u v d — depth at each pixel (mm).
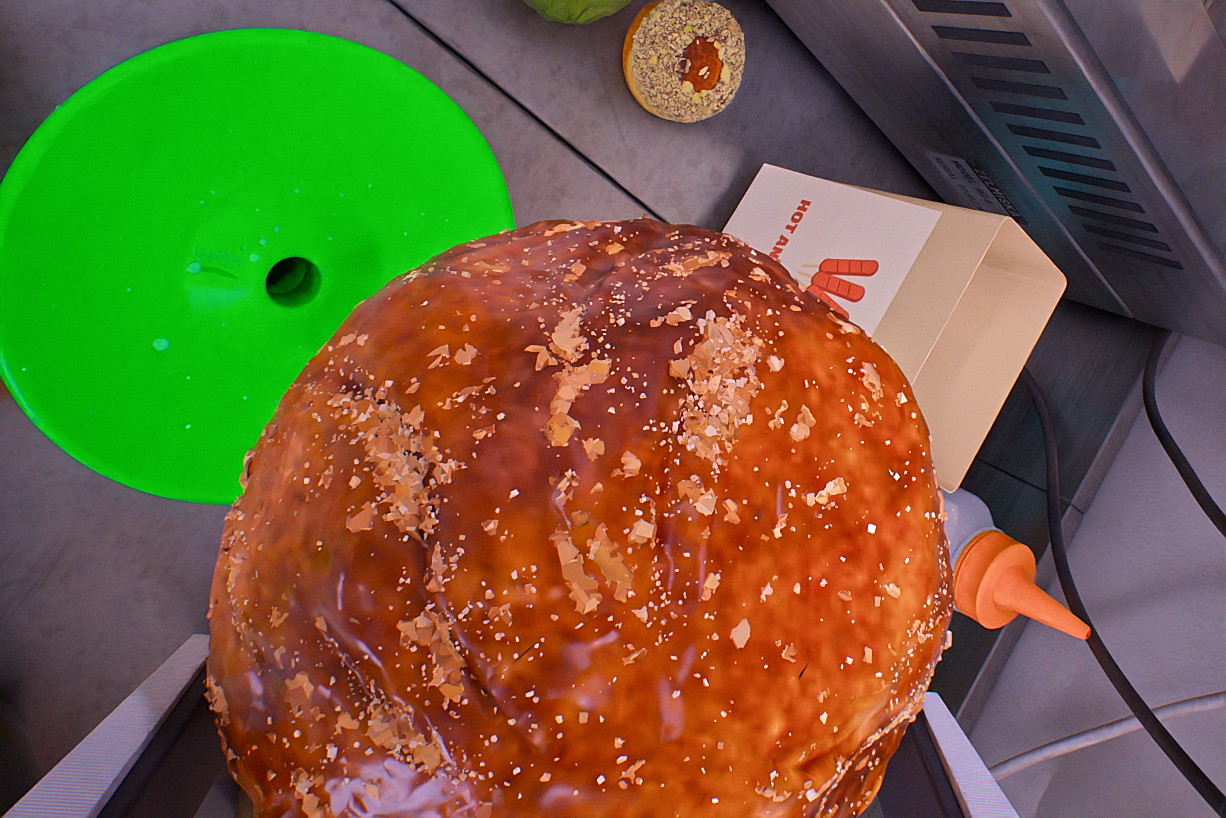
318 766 77
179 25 347
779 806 81
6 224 274
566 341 85
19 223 276
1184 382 587
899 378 100
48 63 328
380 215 338
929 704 113
